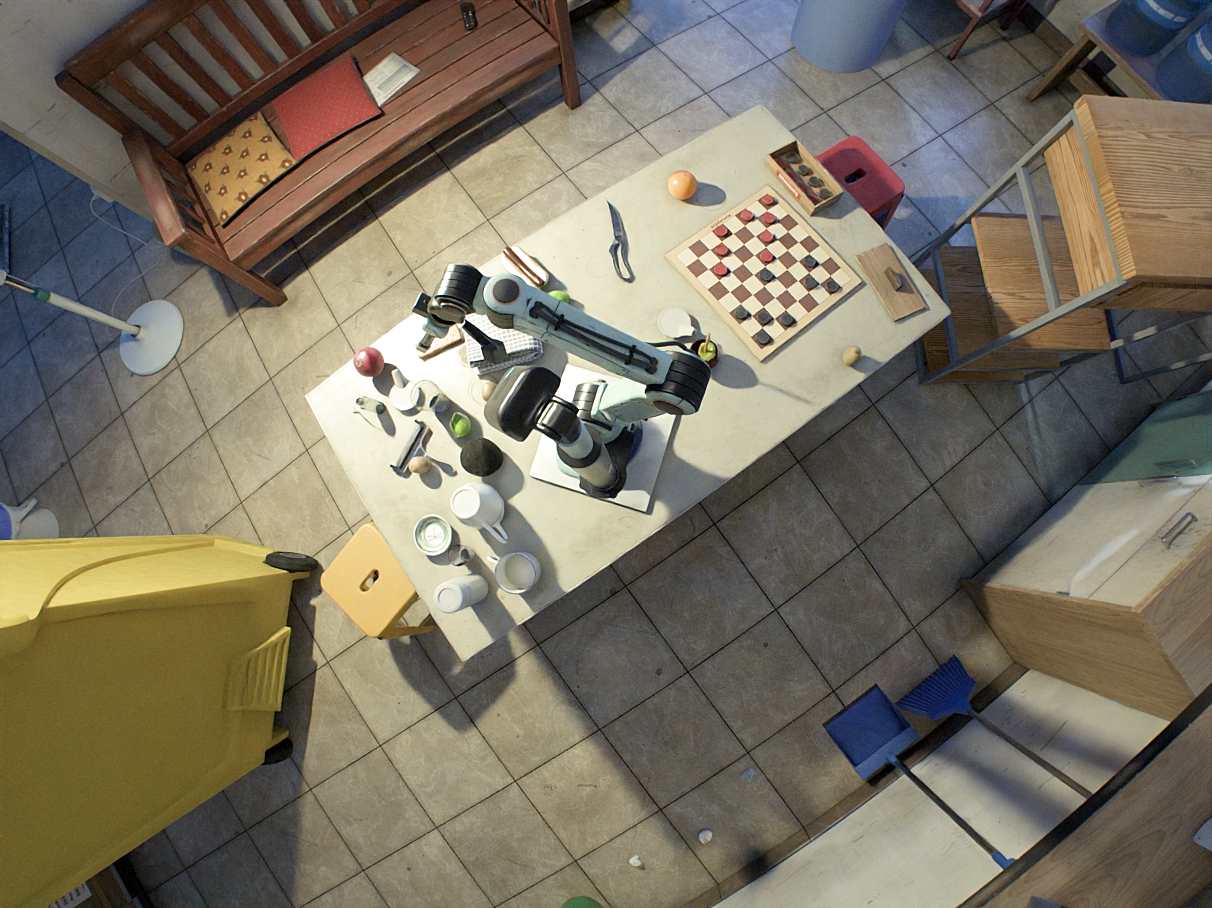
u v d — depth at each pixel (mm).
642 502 1131
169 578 1256
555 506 1149
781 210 1209
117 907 1613
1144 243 918
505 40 1772
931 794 1343
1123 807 778
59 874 903
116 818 1045
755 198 1217
